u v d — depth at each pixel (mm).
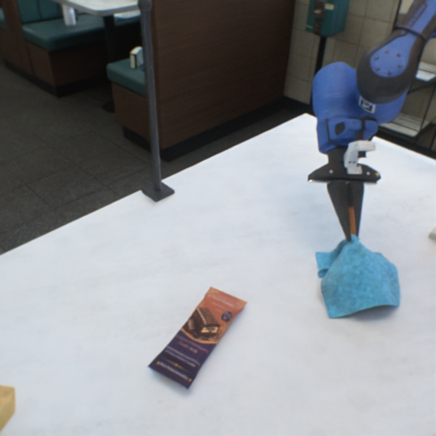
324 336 749
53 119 2977
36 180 2381
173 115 2419
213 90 2560
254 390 667
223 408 643
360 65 792
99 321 763
